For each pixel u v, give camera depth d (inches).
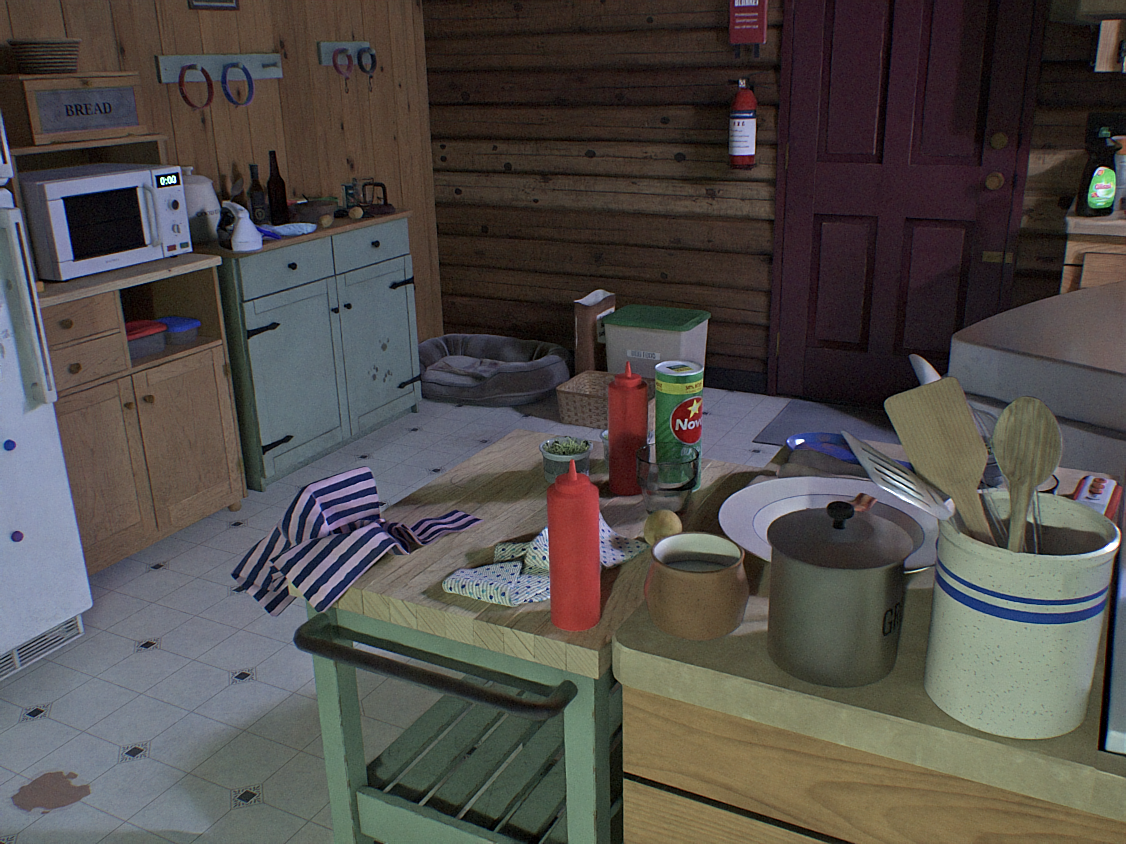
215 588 120.09
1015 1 145.42
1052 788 32.87
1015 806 33.74
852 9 155.84
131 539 124.56
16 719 97.00
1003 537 33.84
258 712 97.08
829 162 164.55
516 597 47.23
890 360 169.14
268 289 140.71
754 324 179.32
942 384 32.92
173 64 142.05
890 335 167.90
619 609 46.64
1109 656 41.16
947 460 33.57
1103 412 62.96
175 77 142.64
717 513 55.98
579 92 180.59
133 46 136.96
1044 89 147.58
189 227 139.62
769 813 38.43
